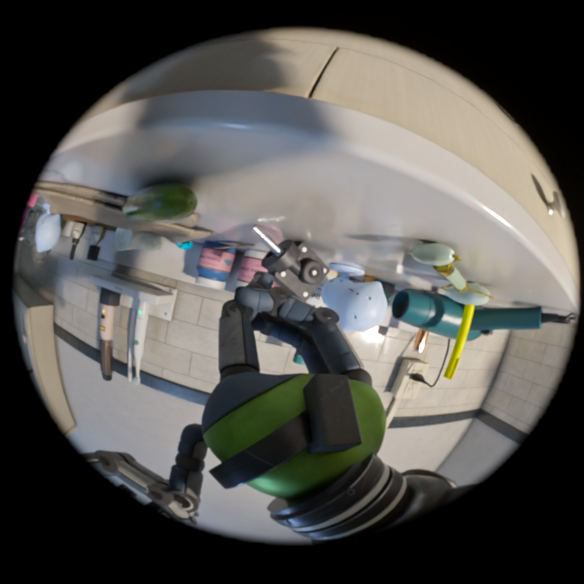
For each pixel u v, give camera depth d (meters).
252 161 0.090
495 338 0.595
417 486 0.053
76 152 0.065
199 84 0.083
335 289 0.339
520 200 0.104
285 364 0.531
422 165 0.068
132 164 0.097
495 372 0.602
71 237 0.467
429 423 0.567
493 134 0.104
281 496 0.056
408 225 0.121
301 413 0.073
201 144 0.077
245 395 0.082
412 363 0.517
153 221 0.129
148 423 0.505
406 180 0.076
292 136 0.067
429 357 0.566
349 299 0.290
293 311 0.147
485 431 0.502
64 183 0.117
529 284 0.131
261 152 0.081
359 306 0.281
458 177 0.070
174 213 0.117
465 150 0.098
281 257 0.219
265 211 0.164
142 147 0.078
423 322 0.317
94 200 0.176
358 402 0.090
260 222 0.200
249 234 0.268
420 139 0.068
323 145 0.069
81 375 0.479
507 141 0.107
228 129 0.066
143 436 0.501
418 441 0.584
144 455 0.498
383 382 0.554
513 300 0.219
